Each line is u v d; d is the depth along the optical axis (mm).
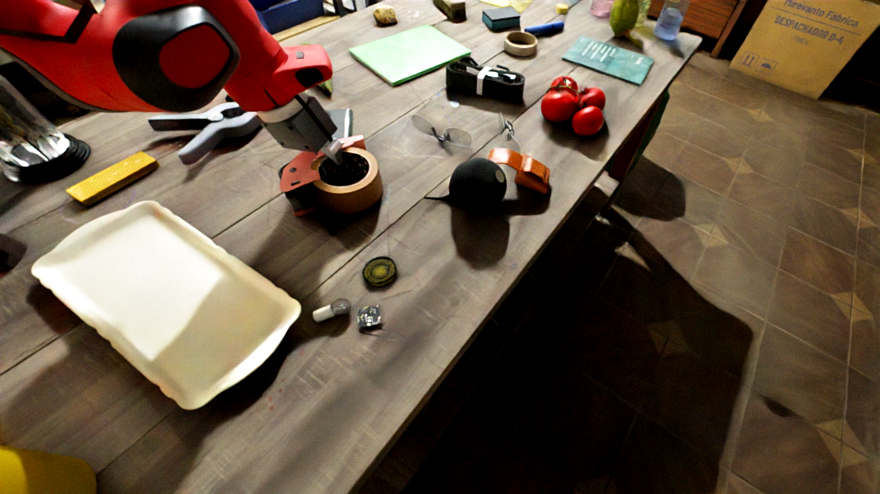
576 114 758
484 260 579
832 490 1108
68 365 436
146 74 351
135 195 589
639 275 1506
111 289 487
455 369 1019
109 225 532
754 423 1202
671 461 1113
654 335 1354
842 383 1313
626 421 1169
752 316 1442
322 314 484
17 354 437
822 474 1132
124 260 513
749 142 2133
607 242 1592
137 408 417
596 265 1515
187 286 499
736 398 1245
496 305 544
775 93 2501
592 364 1267
